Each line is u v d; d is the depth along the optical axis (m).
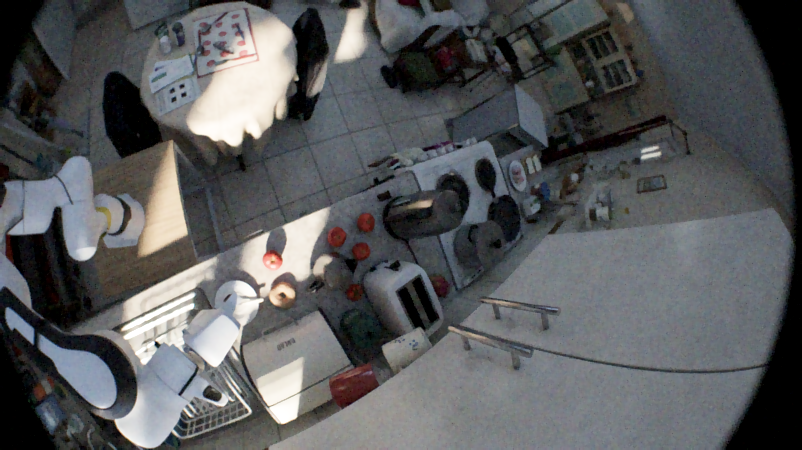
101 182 0.479
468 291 1.087
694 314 0.125
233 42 0.820
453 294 1.067
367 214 0.853
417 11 1.885
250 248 0.702
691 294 0.149
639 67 2.408
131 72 1.009
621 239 0.381
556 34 3.154
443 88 2.500
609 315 0.244
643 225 0.767
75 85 0.641
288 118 1.686
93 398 0.062
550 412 0.172
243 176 1.502
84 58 0.640
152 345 0.482
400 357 0.441
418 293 0.818
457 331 0.345
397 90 2.192
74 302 0.629
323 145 1.803
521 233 1.379
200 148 0.874
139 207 0.562
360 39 2.058
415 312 0.764
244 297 0.666
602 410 0.133
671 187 0.833
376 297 0.784
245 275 0.684
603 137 2.382
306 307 0.766
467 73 2.762
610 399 0.138
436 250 1.043
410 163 1.108
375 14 1.888
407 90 2.126
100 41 0.723
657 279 0.226
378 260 0.910
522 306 0.327
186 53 0.707
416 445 0.205
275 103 0.954
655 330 0.164
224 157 1.442
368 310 0.870
